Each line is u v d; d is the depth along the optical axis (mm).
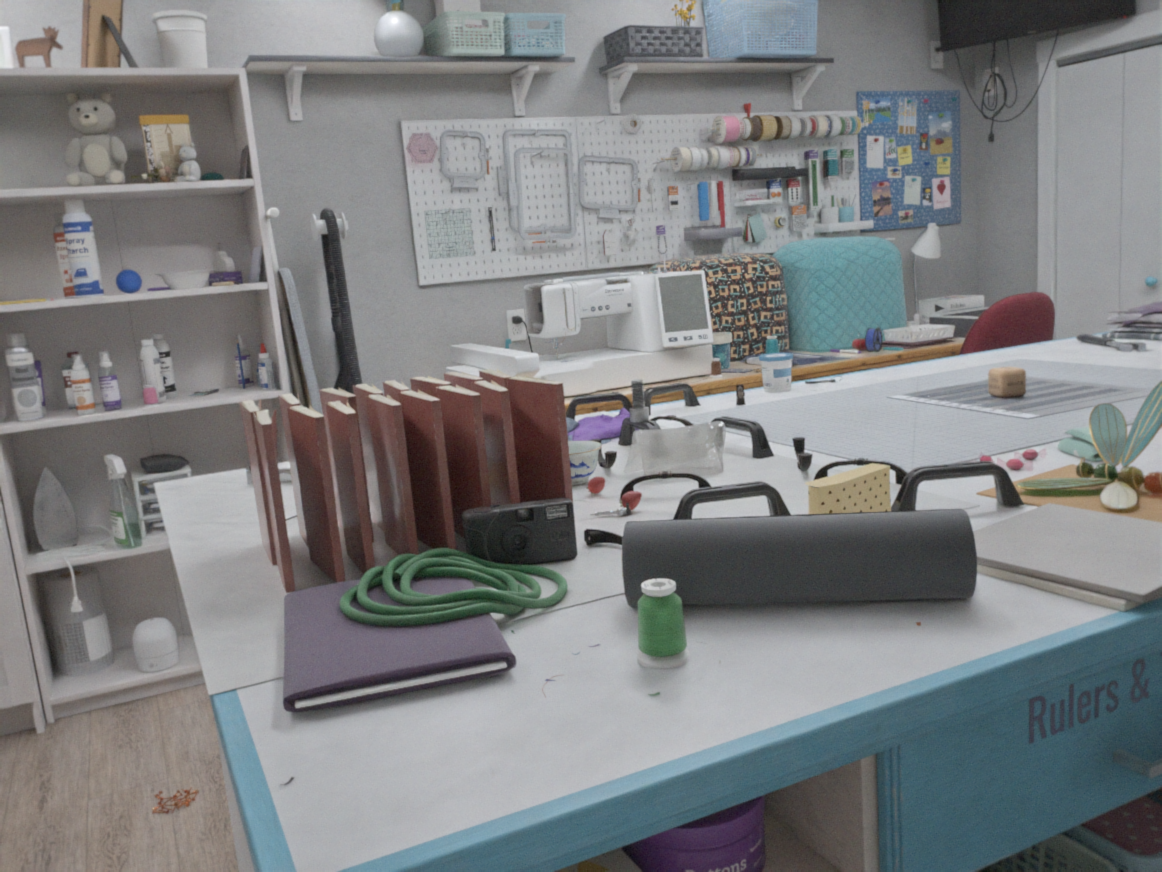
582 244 3721
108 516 3147
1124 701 901
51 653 3103
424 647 803
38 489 2906
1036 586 880
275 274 3063
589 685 760
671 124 3813
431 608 868
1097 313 4106
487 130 3504
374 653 800
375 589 956
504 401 1100
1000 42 4314
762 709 699
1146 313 2393
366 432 1238
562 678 776
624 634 853
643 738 672
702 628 852
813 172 4059
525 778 633
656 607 773
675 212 3873
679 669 775
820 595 863
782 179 4066
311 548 1126
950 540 837
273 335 3038
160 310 3131
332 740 705
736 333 3680
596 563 1045
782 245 4110
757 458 1466
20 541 2808
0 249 2923
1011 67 4078
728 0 3648
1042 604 844
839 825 839
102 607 3056
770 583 861
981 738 826
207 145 3125
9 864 2179
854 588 854
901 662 755
